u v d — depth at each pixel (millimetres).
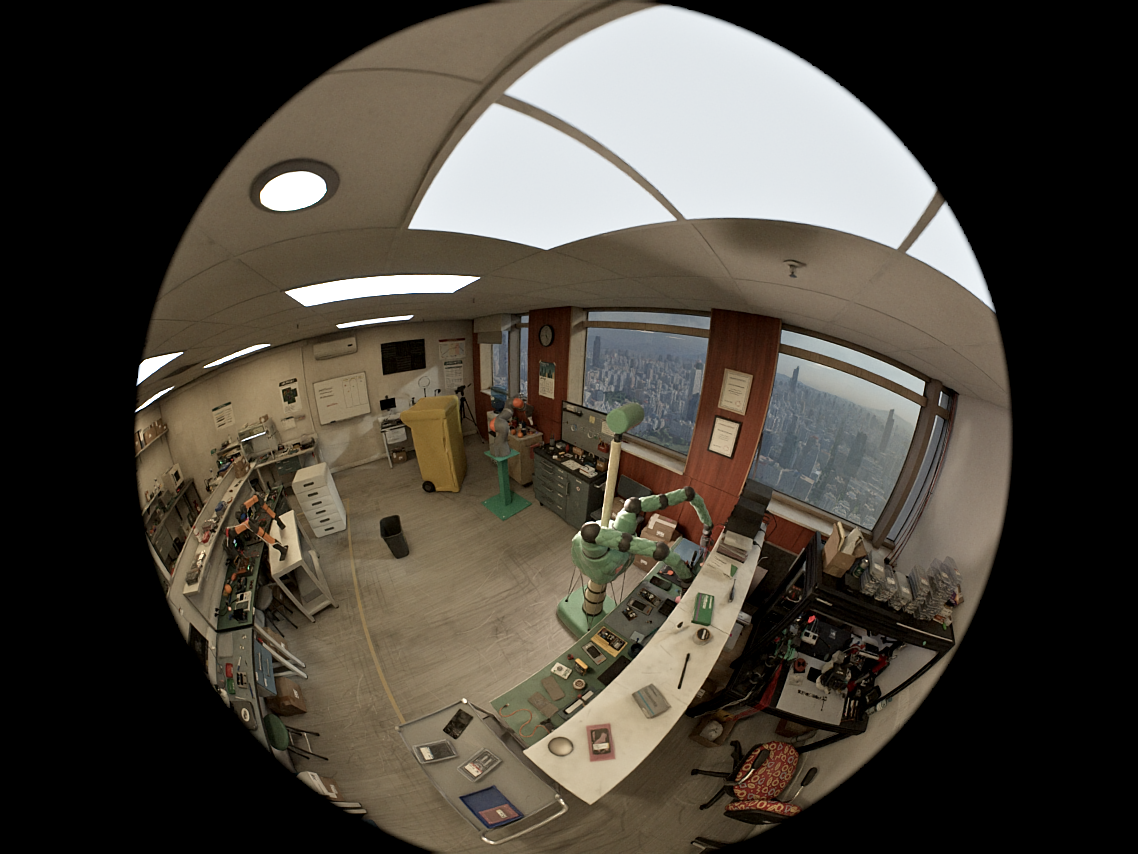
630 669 665
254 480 1872
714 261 738
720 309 1659
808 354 1354
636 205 449
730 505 1969
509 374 4266
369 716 568
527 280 1458
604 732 416
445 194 359
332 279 670
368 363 3522
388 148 145
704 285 1119
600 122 174
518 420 4020
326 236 328
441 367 4638
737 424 1798
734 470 1895
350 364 3263
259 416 2008
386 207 337
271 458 2109
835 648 592
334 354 2898
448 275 1122
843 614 431
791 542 1542
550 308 3045
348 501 2839
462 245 740
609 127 184
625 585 2237
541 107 140
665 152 226
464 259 917
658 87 81
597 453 2979
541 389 3554
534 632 1714
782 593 974
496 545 2657
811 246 340
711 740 627
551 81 87
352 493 3034
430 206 396
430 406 3136
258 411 1975
